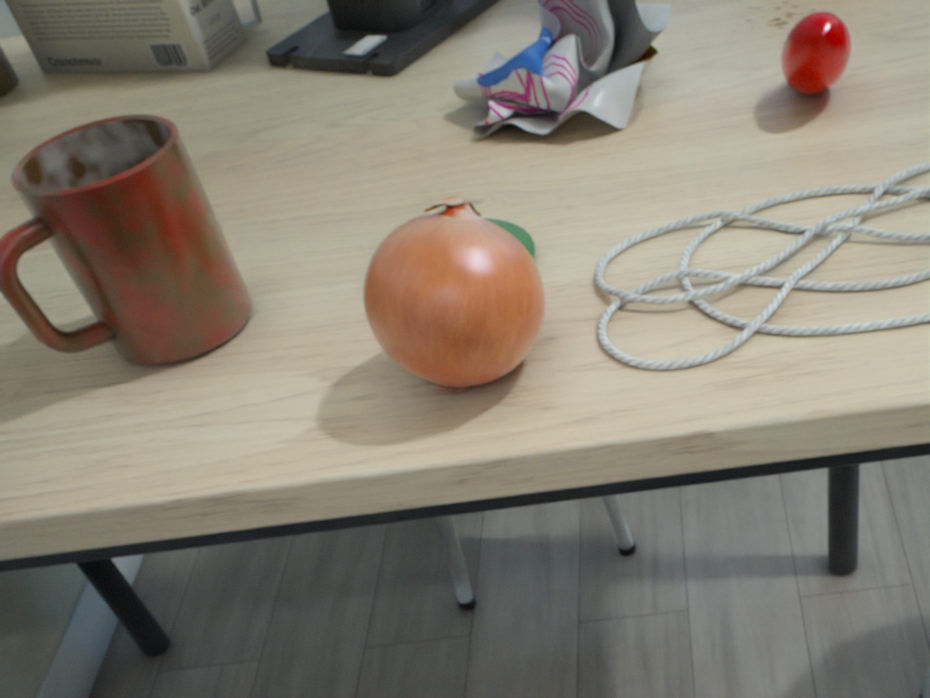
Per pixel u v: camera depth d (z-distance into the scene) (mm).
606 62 683
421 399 517
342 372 541
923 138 615
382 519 559
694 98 689
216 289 554
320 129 738
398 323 468
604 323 531
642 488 549
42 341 531
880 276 531
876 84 667
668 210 601
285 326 577
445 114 726
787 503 1533
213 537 565
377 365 541
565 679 1379
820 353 497
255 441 513
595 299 553
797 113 656
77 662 1459
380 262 469
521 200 633
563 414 494
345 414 517
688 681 1349
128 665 1503
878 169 599
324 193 674
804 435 478
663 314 535
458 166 673
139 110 806
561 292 561
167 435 526
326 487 491
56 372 579
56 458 526
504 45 791
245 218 666
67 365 582
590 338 530
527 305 479
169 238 522
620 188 626
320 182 685
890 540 1459
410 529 1608
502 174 657
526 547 1548
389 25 808
